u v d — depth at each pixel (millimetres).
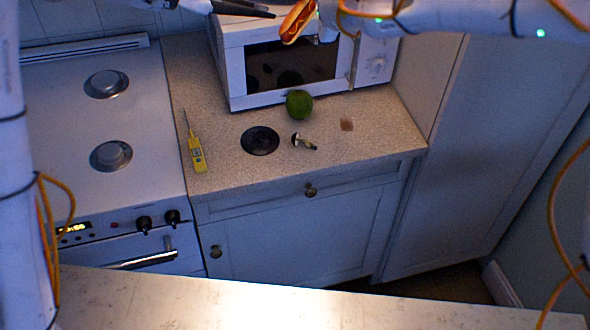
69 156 1191
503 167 1444
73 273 959
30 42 1390
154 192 1132
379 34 647
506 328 922
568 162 579
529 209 1661
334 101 1335
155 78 1381
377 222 1552
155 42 1484
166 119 1282
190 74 1383
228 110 1297
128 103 1314
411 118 1305
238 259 1490
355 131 1266
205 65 1410
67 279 951
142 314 913
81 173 1159
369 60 1286
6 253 536
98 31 1425
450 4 566
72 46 1402
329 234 1537
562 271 1562
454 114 1166
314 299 944
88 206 1101
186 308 923
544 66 1141
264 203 1294
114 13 1398
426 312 936
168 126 1266
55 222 1076
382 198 1450
